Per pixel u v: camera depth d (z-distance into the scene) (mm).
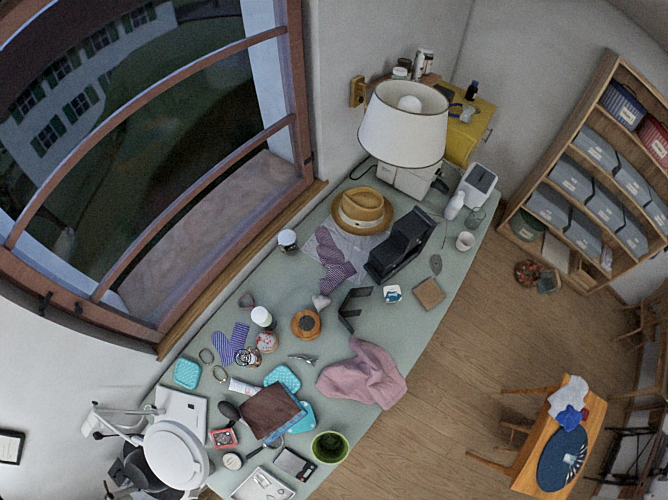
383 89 569
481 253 2130
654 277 1375
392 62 958
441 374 1652
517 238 2110
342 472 1307
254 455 683
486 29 1266
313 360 851
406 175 1133
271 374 815
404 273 1040
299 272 1026
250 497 591
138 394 701
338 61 705
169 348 766
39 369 267
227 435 691
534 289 1975
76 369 398
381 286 1011
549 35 985
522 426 1288
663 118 654
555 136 1534
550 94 1324
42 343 280
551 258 1999
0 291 161
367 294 970
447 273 1046
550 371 1615
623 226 1235
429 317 956
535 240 2111
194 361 828
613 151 1089
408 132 506
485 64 1504
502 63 1407
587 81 1025
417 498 1195
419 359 1705
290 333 910
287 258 1053
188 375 785
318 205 1185
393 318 952
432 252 1091
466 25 1331
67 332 356
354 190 1095
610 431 1210
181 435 372
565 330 1782
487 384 1603
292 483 641
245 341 884
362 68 828
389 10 689
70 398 377
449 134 1276
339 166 1171
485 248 2156
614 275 1518
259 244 977
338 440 729
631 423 1096
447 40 1252
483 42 1367
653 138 704
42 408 259
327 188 1202
